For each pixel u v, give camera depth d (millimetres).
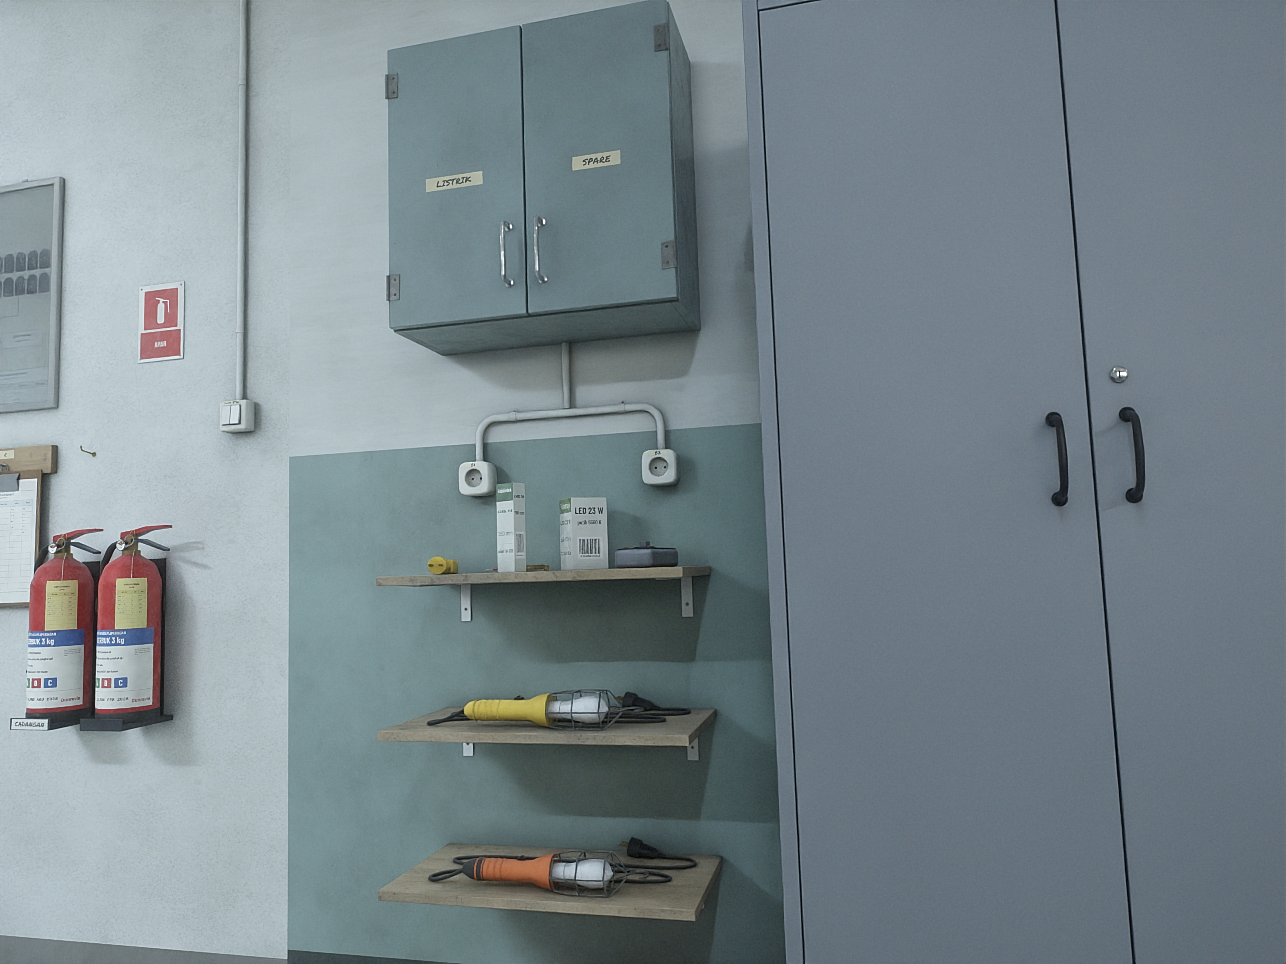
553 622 1851
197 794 2024
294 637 1997
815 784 1266
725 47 1863
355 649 1957
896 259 1299
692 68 1877
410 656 1924
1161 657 1172
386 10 2074
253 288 2101
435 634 1914
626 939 1760
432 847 1875
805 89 1354
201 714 2039
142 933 2030
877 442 1284
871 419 1289
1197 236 1204
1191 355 1193
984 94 1288
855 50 1340
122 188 2220
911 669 1247
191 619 2067
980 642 1228
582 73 1686
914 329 1285
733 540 1773
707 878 1603
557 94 1695
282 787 1973
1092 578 1200
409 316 1734
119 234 2211
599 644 1823
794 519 1304
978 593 1234
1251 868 1128
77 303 2225
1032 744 1202
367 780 1924
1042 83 1269
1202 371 1188
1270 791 1130
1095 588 1198
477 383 1938
